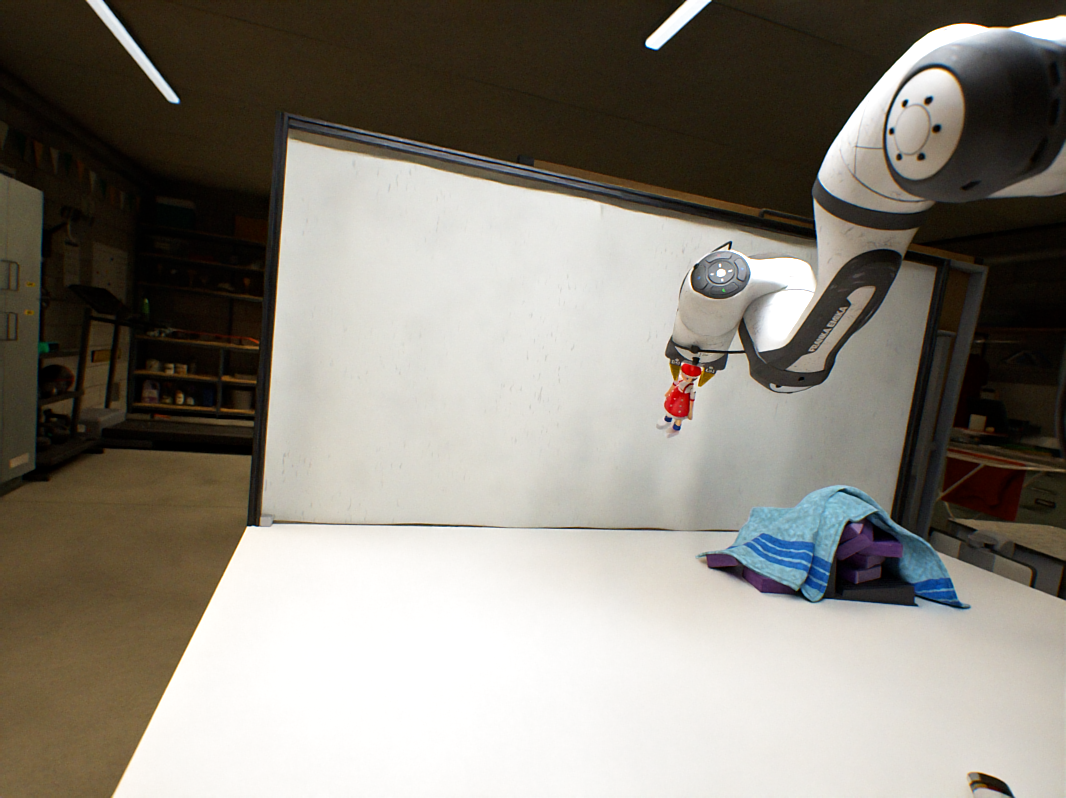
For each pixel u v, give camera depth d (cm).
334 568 92.1
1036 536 190.3
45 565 278.2
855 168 53.5
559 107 350.8
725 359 93.5
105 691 194.3
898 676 78.9
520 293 118.3
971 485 357.4
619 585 99.0
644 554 116.5
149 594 262.4
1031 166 35.9
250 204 722.6
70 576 270.3
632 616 87.6
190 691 58.5
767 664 77.9
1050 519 449.0
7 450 357.9
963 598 113.0
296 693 60.2
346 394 110.6
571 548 114.8
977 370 549.0
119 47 340.3
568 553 111.8
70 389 535.4
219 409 702.6
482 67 311.5
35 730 173.5
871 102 50.8
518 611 84.8
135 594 260.9
